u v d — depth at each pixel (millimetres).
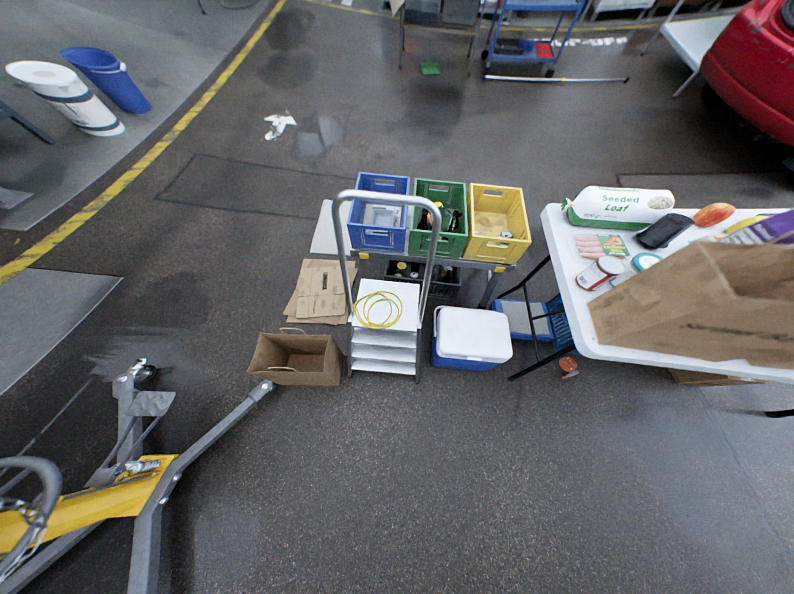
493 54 3238
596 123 2877
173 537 1060
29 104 2266
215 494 1116
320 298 1577
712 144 2682
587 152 2608
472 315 1228
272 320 1511
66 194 1873
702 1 4119
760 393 1488
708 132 2784
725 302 508
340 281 1650
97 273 1598
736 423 1402
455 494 1152
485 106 2983
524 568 1065
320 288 1614
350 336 1082
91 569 1032
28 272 1577
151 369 1328
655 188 2352
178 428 1224
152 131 2294
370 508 1111
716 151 2625
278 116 2594
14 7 2862
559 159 2536
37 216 1767
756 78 2233
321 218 1944
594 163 2520
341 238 747
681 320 583
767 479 1299
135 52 2826
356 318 1029
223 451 1186
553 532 1122
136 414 1013
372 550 1054
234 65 2964
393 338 1121
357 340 1105
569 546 1108
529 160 2509
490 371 1436
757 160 2547
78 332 1424
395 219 1281
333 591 1004
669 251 955
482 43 3797
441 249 1163
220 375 1343
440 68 3379
